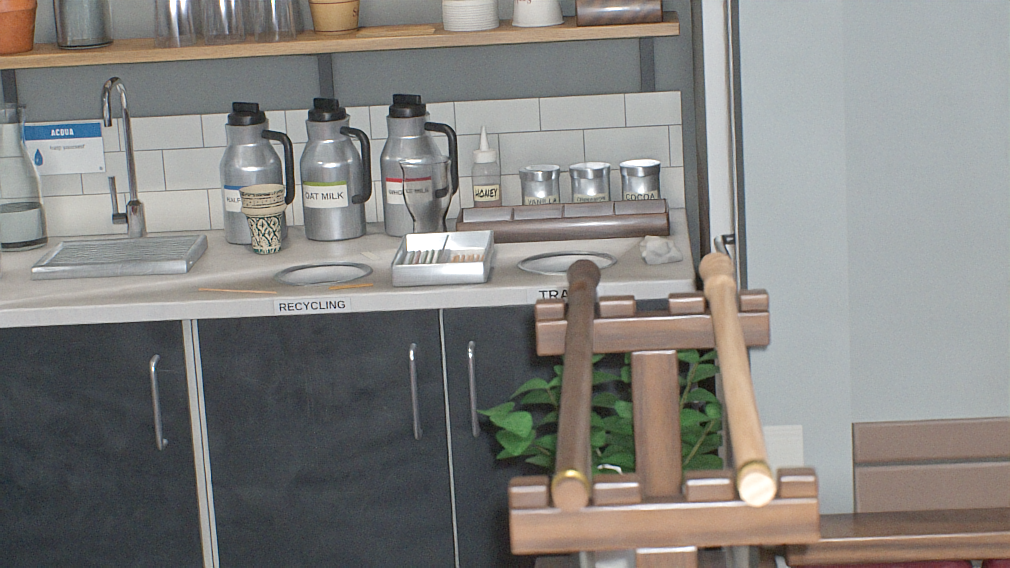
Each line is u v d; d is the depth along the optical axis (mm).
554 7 3885
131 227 3999
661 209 3961
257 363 3627
